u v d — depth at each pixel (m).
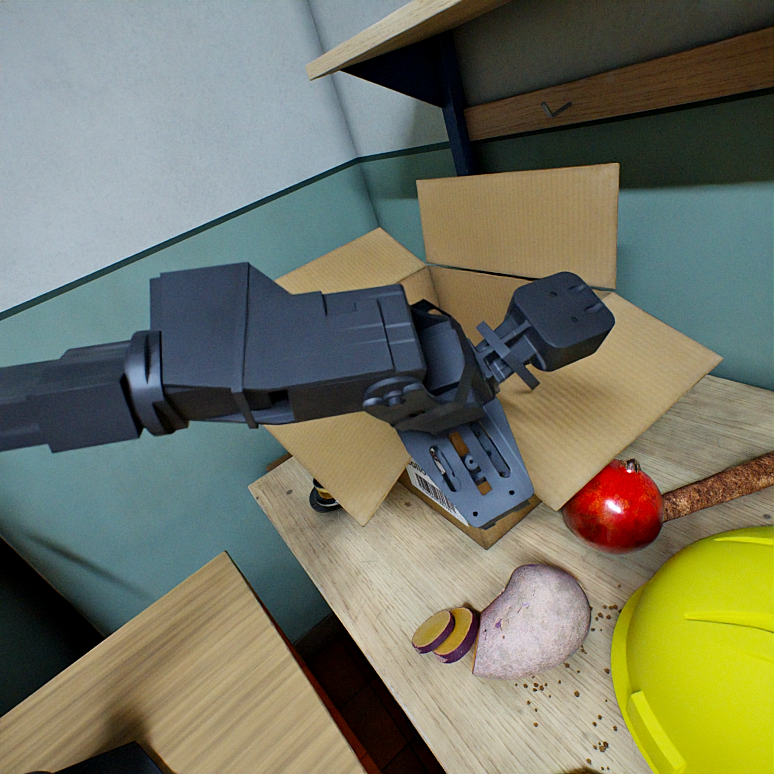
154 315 0.208
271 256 1.122
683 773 0.322
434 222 0.794
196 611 0.589
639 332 0.525
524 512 0.591
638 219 0.676
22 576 1.084
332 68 0.646
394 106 0.963
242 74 0.988
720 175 0.569
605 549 0.489
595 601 0.484
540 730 0.410
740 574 0.306
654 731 0.332
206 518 1.214
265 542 1.327
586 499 0.488
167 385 0.193
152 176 0.953
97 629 1.145
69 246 0.913
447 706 0.447
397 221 1.166
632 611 0.410
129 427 0.195
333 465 0.533
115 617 1.159
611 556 0.518
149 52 0.898
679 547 0.503
